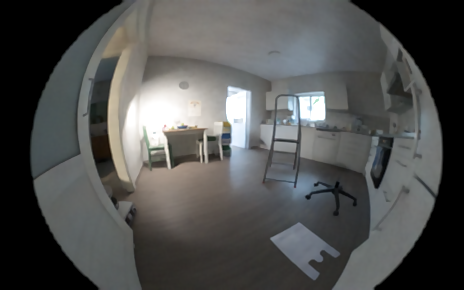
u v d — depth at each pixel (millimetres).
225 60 2093
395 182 247
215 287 220
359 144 1426
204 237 595
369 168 1022
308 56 1442
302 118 3056
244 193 1194
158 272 232
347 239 376
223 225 729
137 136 1604
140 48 669
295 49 1324
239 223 755
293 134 2725
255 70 2641
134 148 1361
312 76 2242
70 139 124
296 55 1537
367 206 607
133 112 1288
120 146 826
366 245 160
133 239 399
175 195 1069
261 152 3146
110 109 655
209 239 582
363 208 610
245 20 706
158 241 470
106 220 251
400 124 499
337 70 1550
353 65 1030
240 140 3770
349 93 1607
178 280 222
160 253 378
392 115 748
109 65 854
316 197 1010
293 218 763
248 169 1901
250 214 860
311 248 426
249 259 428
